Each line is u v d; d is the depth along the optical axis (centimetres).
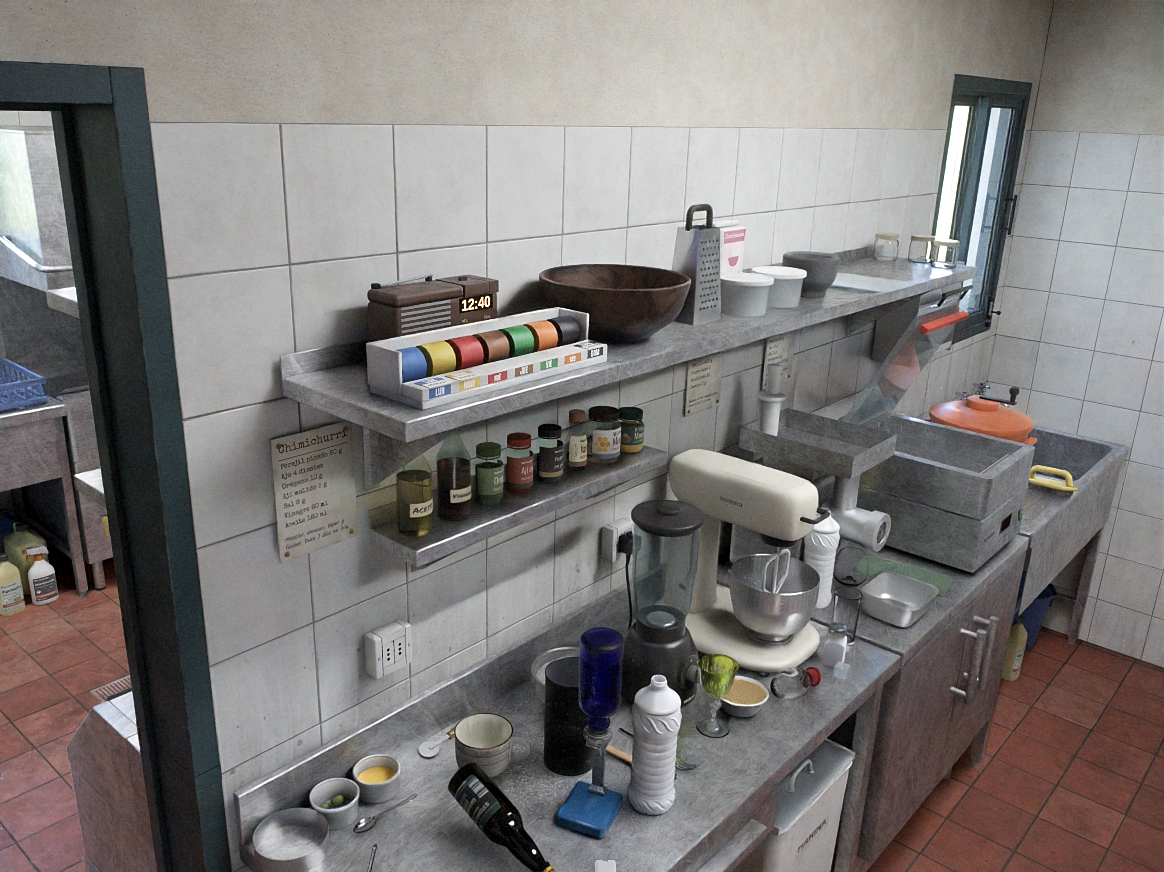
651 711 163.6
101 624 394.6
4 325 418.6
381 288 151.3
